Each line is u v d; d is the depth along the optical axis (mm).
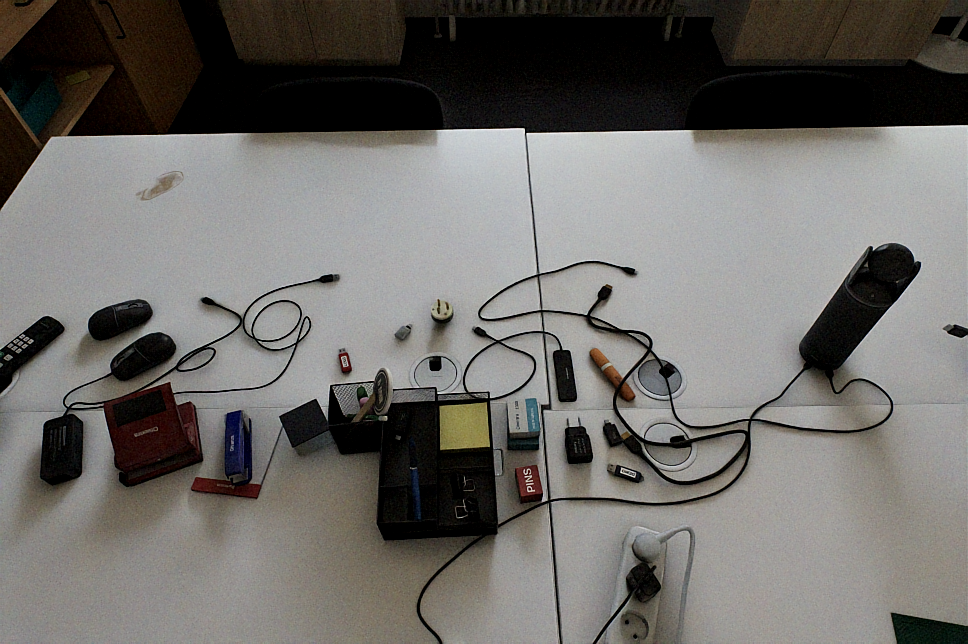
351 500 923
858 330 984
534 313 1163
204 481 937
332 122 1562
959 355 1102
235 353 1113
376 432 977
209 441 986
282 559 871
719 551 880
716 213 1336
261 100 1506
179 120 2814
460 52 3156
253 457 961
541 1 3098
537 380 1071
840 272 1227
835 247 1270
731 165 1436
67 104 2164
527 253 1260
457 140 1496
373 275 1226
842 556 874
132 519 909
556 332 1142
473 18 3257
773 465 959
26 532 898
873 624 819
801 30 2850
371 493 929
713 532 896
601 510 918
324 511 913
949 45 3022
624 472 946
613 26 3279
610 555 878
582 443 957
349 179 1409
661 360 1100
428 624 817
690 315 1164
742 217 1328
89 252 1274
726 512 914
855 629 816
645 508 919
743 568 865
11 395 1063
